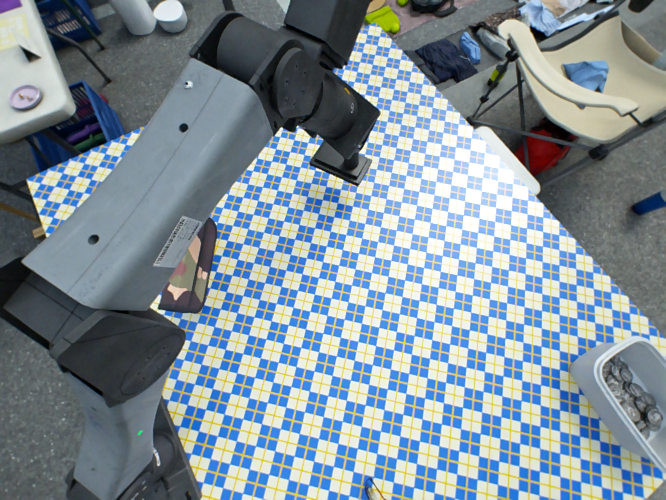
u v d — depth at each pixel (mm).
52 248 163
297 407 474
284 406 475
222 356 496
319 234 566
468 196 595
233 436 461
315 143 629
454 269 548
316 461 452
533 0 1934
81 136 1609
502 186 604
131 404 238
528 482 448
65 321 167
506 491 444
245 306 522
